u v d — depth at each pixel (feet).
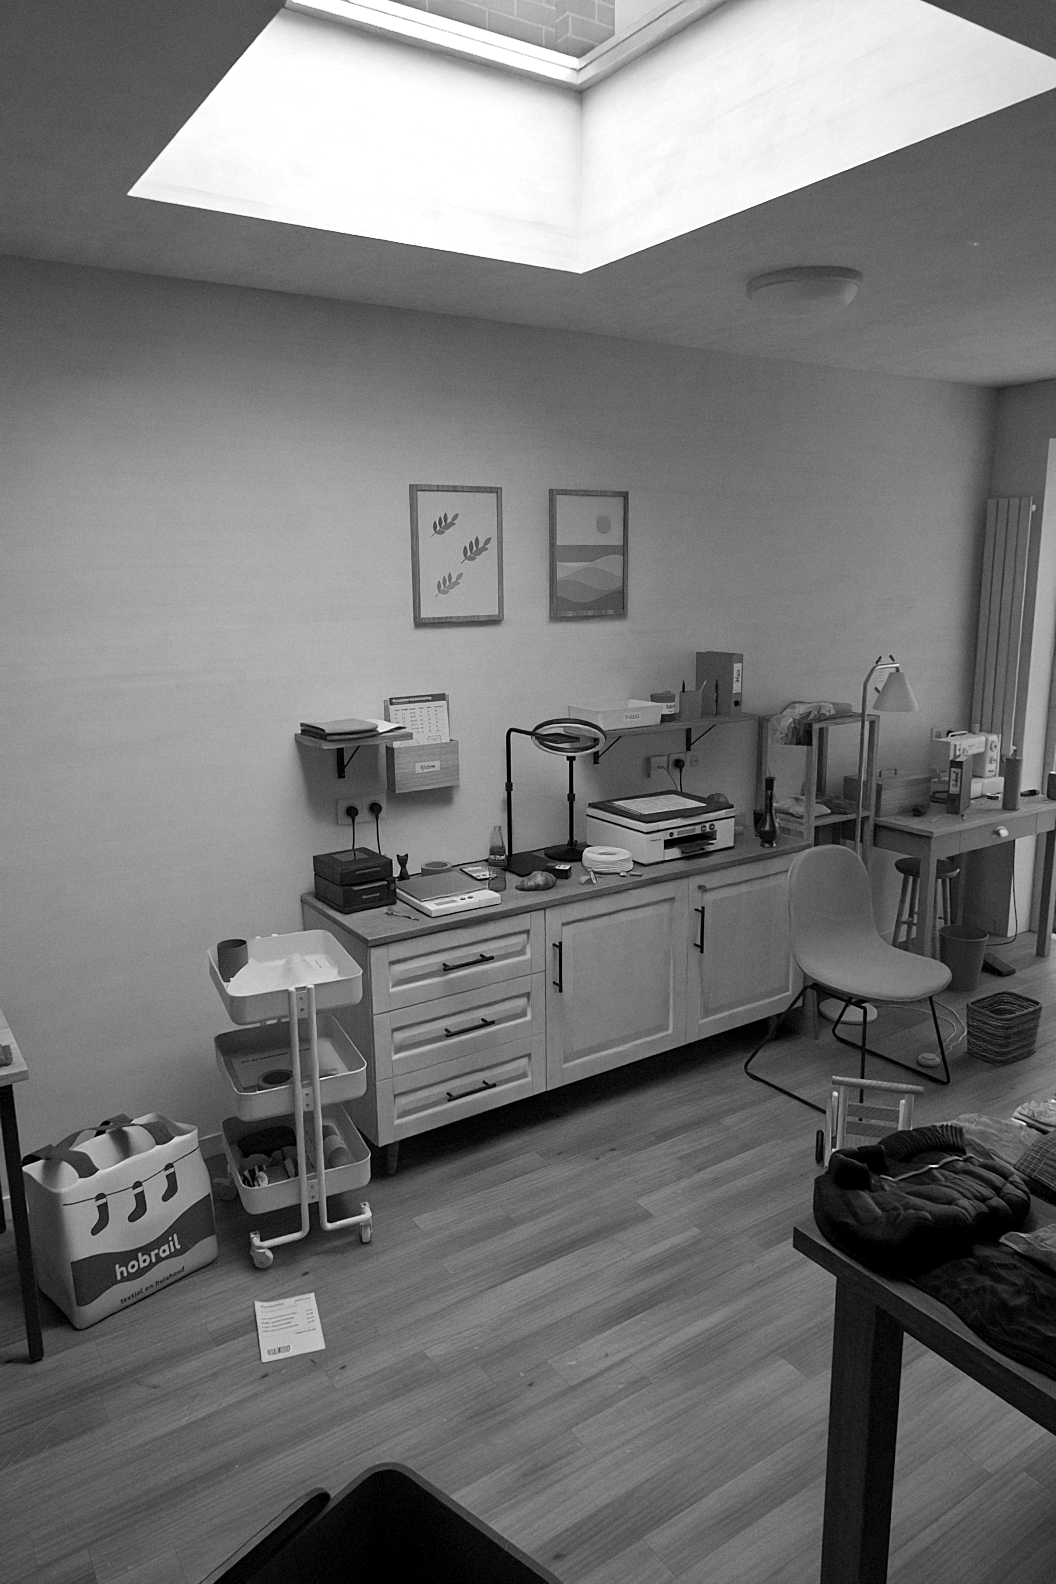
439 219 8.662
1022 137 6.564
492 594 11.734
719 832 12.491
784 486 13.986
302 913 11.151
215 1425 7.539
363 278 9.568
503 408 11.492
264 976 9.763
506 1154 10.969
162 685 9.974
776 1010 13.104
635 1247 9.448
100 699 9.689
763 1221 9.799
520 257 9.123
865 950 12.357
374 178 8.311
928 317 11.372
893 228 8.323
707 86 7.986
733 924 12.432
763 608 14.137
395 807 11.557
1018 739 16.538
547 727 11.504
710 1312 8.615
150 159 6.742
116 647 9.692
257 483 10.158
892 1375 5.657
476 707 11.919
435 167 8.571
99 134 6.347
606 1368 8.028
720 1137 11.244
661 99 8.401
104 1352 8.257
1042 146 6.711
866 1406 5.598
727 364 13.115
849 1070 12.691
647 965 11.774
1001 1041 12.662
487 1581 5.362
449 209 8.696
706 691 13.464
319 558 10.621
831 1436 5.843
